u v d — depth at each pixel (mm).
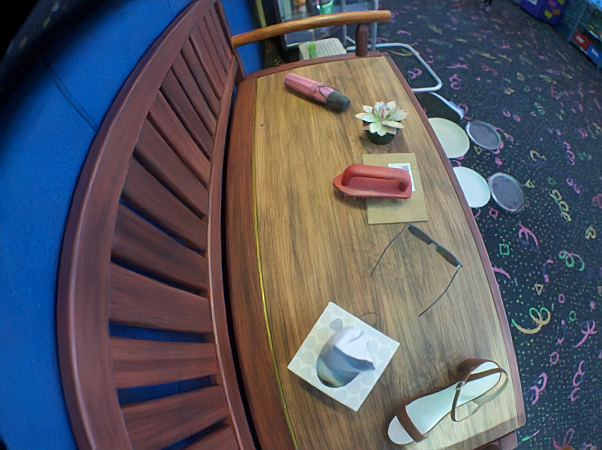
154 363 194
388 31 1588
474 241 520
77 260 116
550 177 1129
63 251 111
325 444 391
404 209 536
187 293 299
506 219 1040
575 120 1332
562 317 892
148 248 230
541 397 784
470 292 485
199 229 368
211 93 448
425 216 531
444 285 490
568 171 1153
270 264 503
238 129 623
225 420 299
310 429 400
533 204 1069
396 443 380
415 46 1503
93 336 117
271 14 1339
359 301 481
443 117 1232
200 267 351
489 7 1966
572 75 1618
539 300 921
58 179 124
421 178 568
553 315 897
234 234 522
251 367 435
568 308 904
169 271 266
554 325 883
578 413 732
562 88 1478
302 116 634
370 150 592
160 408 173
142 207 228
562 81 1527
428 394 397
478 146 1172
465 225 531
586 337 853
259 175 572
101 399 101
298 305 478
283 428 397
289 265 503
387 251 512
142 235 221
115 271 169
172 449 205
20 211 71
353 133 611
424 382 431
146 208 235
